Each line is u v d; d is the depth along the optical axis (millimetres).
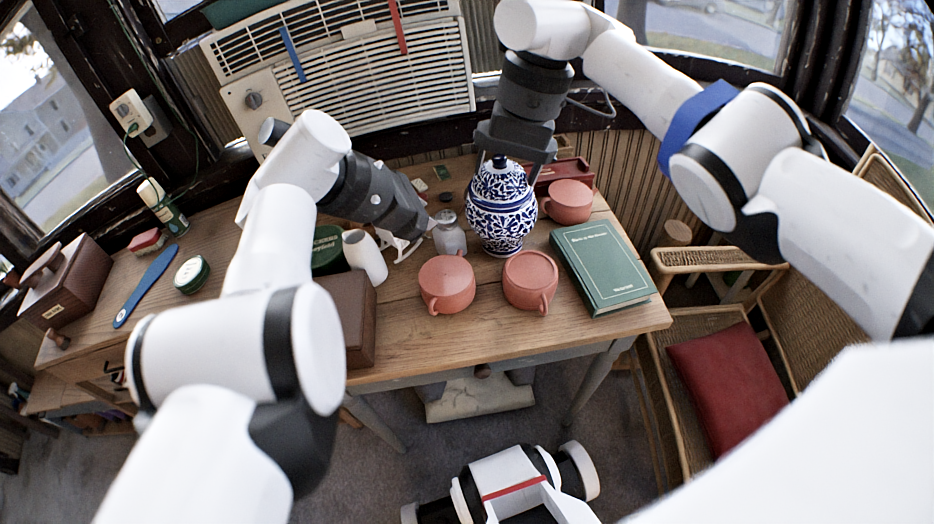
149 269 736
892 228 67
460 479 630
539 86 335
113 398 1020
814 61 378
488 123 454
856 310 107
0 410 1235
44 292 631
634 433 1107
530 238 668
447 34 491
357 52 511
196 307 192
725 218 197
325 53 495
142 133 608
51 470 1552
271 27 446
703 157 187
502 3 262
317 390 179
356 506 1190
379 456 1267
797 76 470
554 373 1285
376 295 665
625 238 625
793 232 147
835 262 114
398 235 499
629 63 229
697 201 225
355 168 379
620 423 1137
